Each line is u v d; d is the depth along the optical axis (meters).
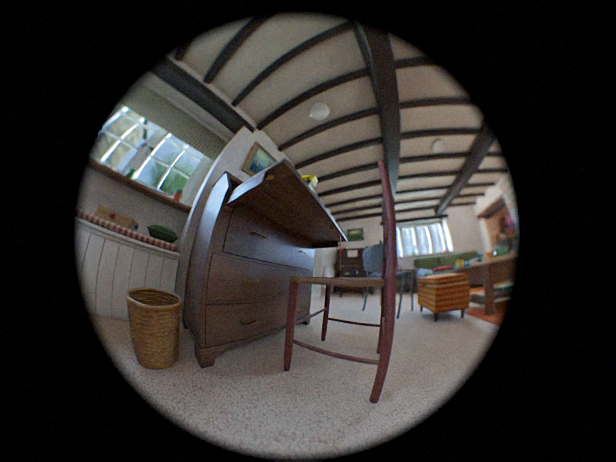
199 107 0.672
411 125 0.795
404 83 0.392
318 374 0.318
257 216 0.609
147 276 0.350
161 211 0.673
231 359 0.341
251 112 1.029
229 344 0.358
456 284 0.459
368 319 0.943
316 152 1.645
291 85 0.727
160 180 0.656
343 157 1.653
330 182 2.277
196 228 0.685
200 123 0.840
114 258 0.200
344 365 0.362
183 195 0.872
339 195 2.639
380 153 1.394
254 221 0.590
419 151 1.073
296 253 0.881
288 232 0.824
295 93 0.818
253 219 0.585
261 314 0.546
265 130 1.310
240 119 0.965
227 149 0.887
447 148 0.755
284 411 0.140
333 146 1.492
